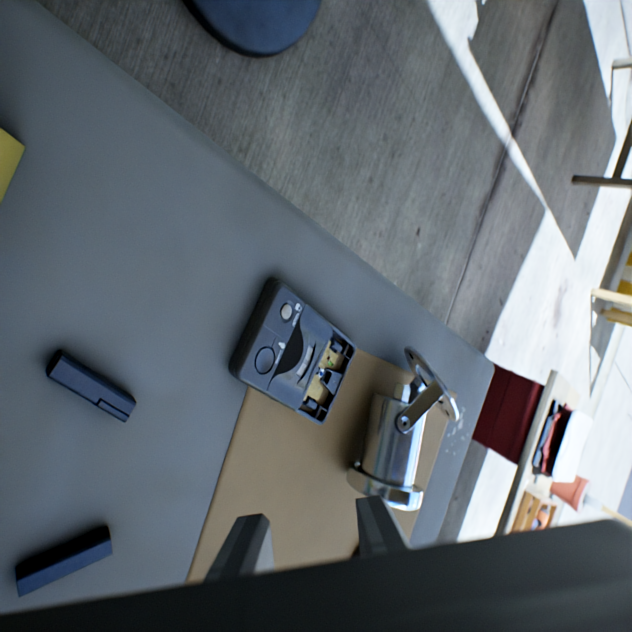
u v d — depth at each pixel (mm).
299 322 351
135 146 255
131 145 254
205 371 322
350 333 420
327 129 1238
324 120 1224
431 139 1558
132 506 307
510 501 1803
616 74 2562
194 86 965
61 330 251
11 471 250
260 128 1097
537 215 2281
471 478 2483
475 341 2136
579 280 2945
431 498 616
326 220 1313
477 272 1995
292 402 368
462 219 1811
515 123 1923
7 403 241
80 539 283
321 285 380
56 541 276
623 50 2551
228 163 298
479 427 1990
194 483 338
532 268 2390
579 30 2126
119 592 315
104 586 306
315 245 365
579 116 2351
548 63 1996
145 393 294
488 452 2564
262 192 320
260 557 92
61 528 277
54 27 219
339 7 1172
